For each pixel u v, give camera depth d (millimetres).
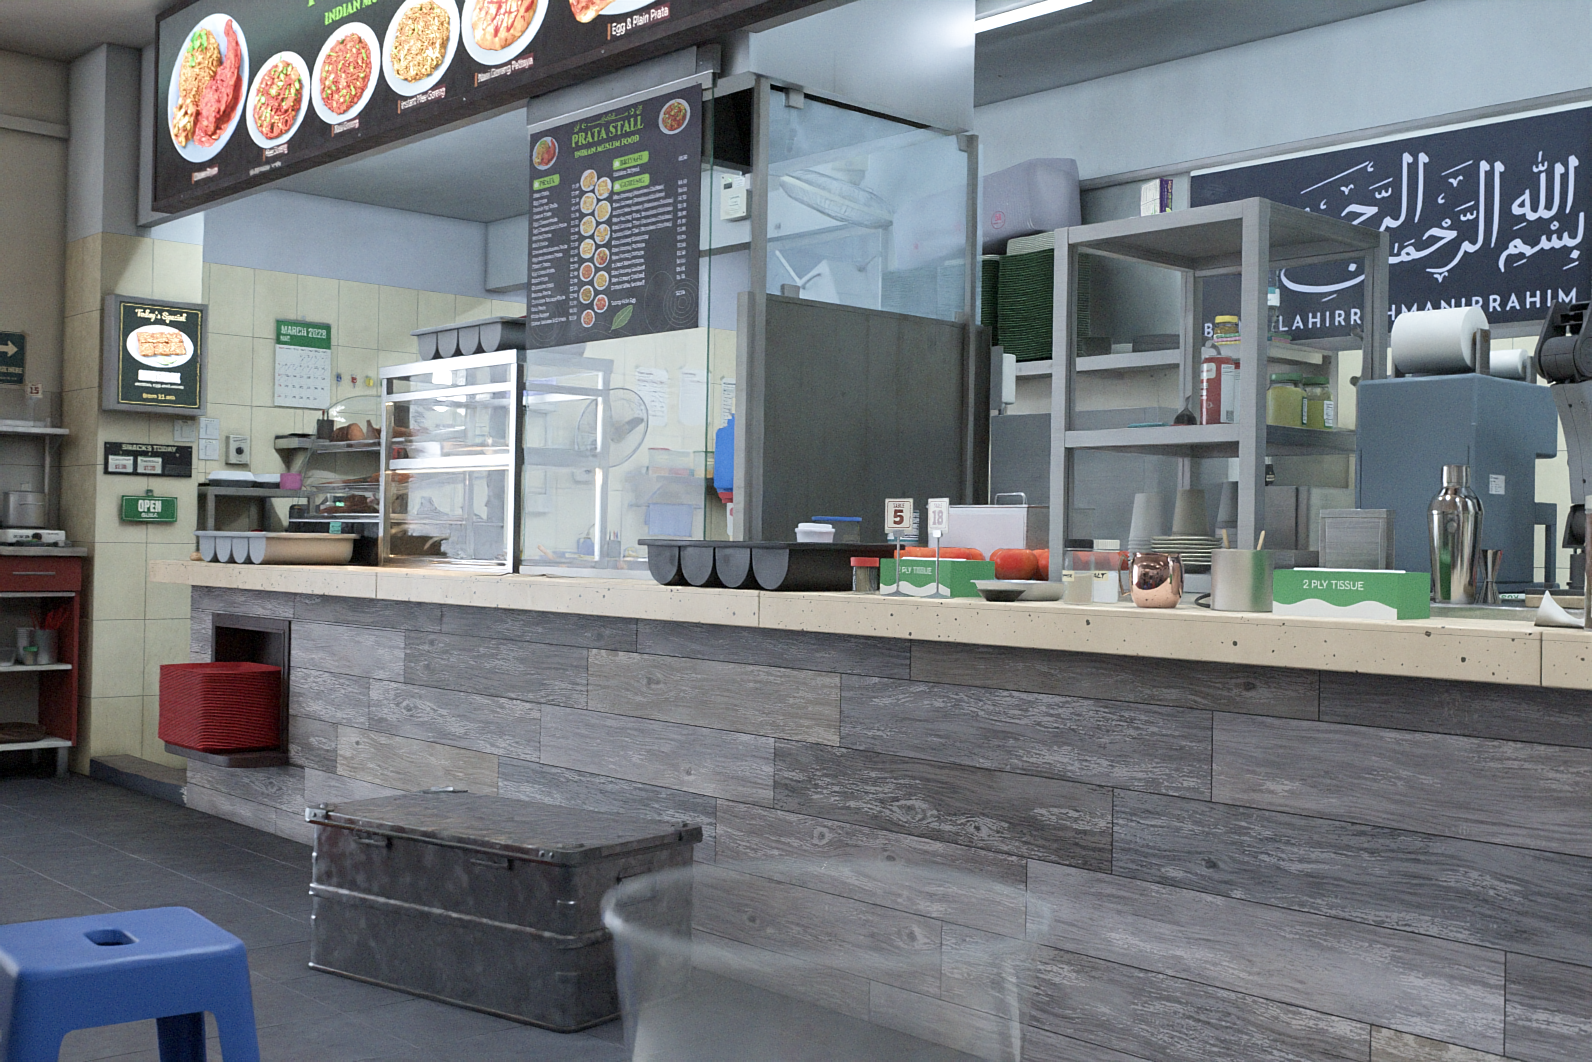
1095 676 2943
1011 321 5298
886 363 4298
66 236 6779
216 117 5677
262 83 5419
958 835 3171
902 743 3284
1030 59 5215
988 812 3118
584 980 3250
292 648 5225
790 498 4077
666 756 3831
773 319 4037
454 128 4916
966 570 3205
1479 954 2426
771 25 3881
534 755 4226
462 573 4477
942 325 4434
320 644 5088
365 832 3545
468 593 4209
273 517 7391
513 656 4306
